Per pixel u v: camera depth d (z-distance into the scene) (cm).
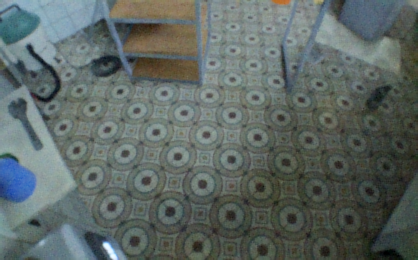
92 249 34.3
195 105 135.8
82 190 109.5
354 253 94.2
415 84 146.2
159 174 113.9
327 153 119.4
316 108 134.5
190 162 117.1
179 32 130.8
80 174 113.8
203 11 141.8
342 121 129.8
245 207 105.6
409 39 173.4
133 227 101.1
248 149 120.8
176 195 108.5
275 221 102.3
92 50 162.2
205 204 106.4
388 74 150.3
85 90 142.4
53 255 30.6
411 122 129.6
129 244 97.4
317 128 127.4
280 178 112.7
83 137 124.8
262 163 116.8
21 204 44.9
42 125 55.2
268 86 143.2
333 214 103.3
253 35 169.1
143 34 130.3
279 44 164.0
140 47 124.4
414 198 82.4
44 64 129.7
